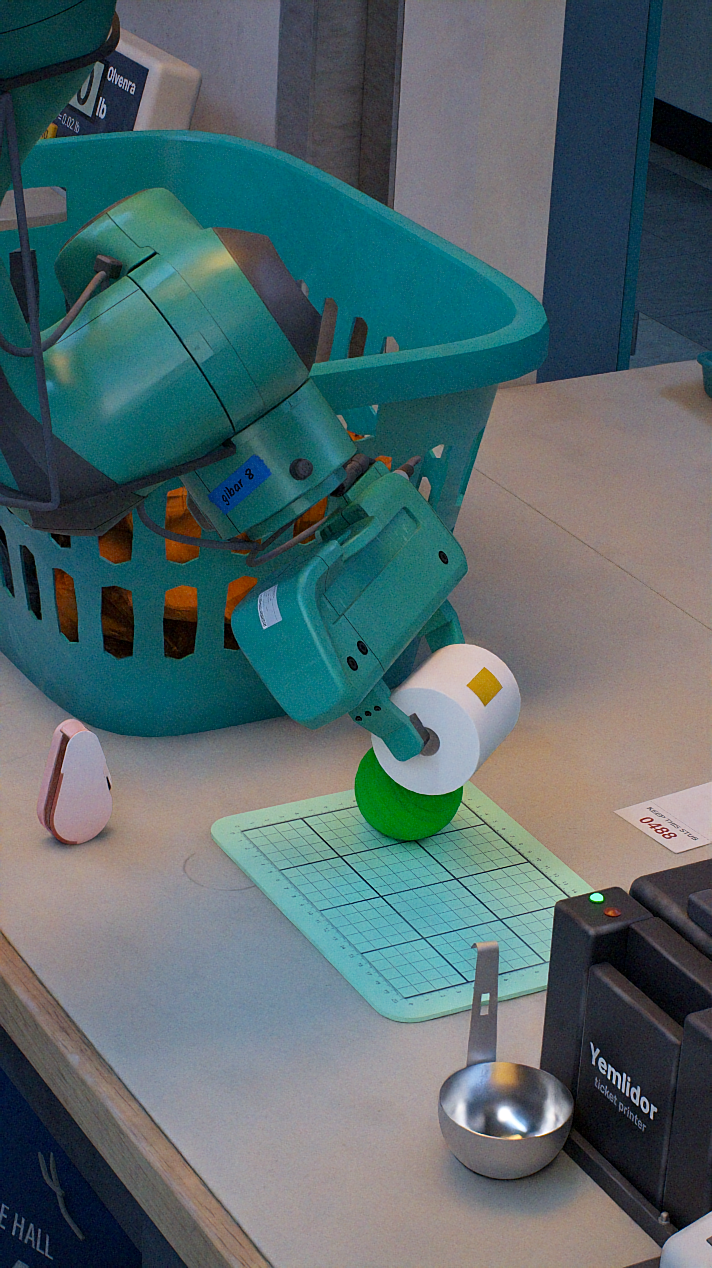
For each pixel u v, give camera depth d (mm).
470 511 2181
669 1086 1354
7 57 1246
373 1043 1520
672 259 5782
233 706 1833
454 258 1904
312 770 1793
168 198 1489
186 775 1780
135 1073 1484
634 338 3126
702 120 6389
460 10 2261
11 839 1697
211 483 1502
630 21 2952
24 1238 2215
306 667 1460
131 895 1646
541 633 1991
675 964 1373
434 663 1553
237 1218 1378
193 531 1808
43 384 1328
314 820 1728
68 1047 1502
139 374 1384
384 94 2276
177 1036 1517
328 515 1665
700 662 1961
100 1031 1518
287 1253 1355
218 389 1396
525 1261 1358
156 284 1399
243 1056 1503
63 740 1679
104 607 1860
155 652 1783
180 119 2395
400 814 1676
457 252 1912
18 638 1878
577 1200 1403
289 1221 1377
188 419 1398
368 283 1997
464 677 1537
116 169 2133
